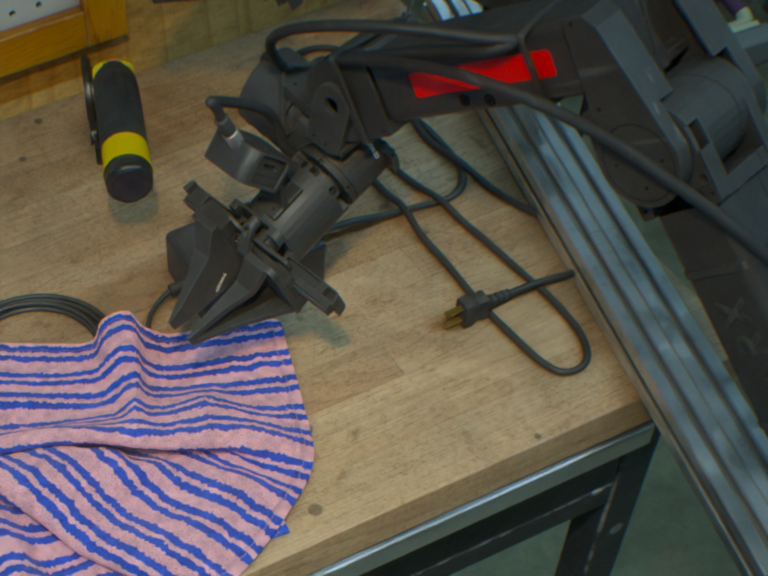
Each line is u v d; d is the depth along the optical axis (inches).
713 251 33.11
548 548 84.65
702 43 32.13
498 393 45.50
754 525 40.99
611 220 48.30
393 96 37.87
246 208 41.81
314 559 43.20
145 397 44.64
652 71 31.36
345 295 48.23
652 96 31.26
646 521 85.45
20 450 43.27
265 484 43.07
